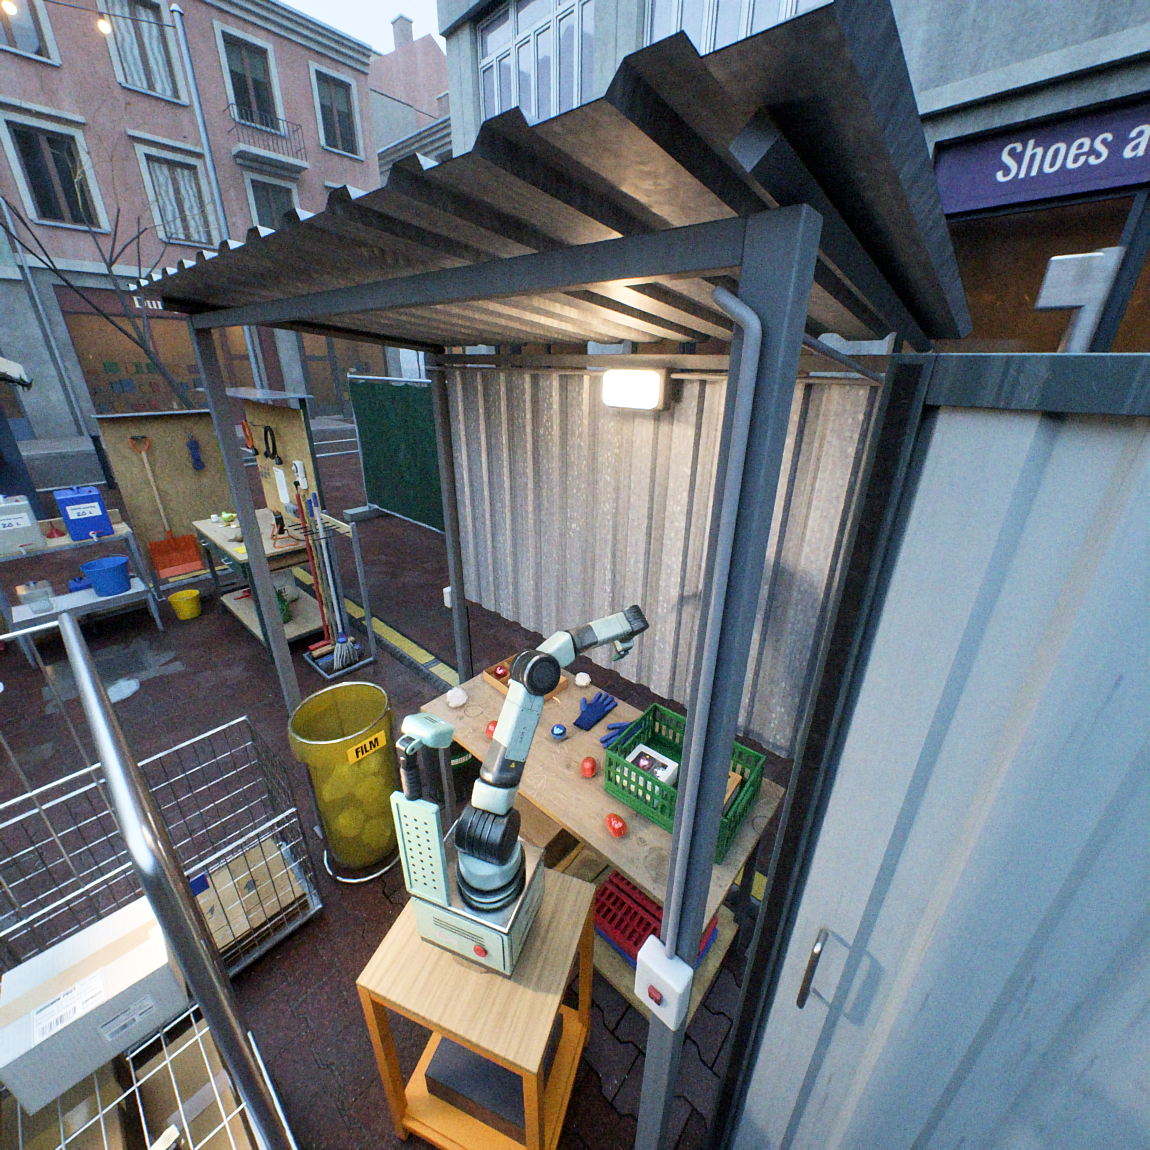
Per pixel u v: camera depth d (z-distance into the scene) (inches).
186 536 181.50
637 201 22.24
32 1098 35.08
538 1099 41.44
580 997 60.23
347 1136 56.80
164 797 100.09
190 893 50.94
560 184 20.52
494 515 90.66
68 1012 35.99
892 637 27.59
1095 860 24.45
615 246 20.12
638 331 56.19
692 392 57.74
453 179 19.98
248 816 96.20
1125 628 21.07
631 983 65.19
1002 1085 30.72
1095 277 20.23
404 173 21.30
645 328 51.02
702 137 16.71
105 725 26.27
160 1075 48.85
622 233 24.51
